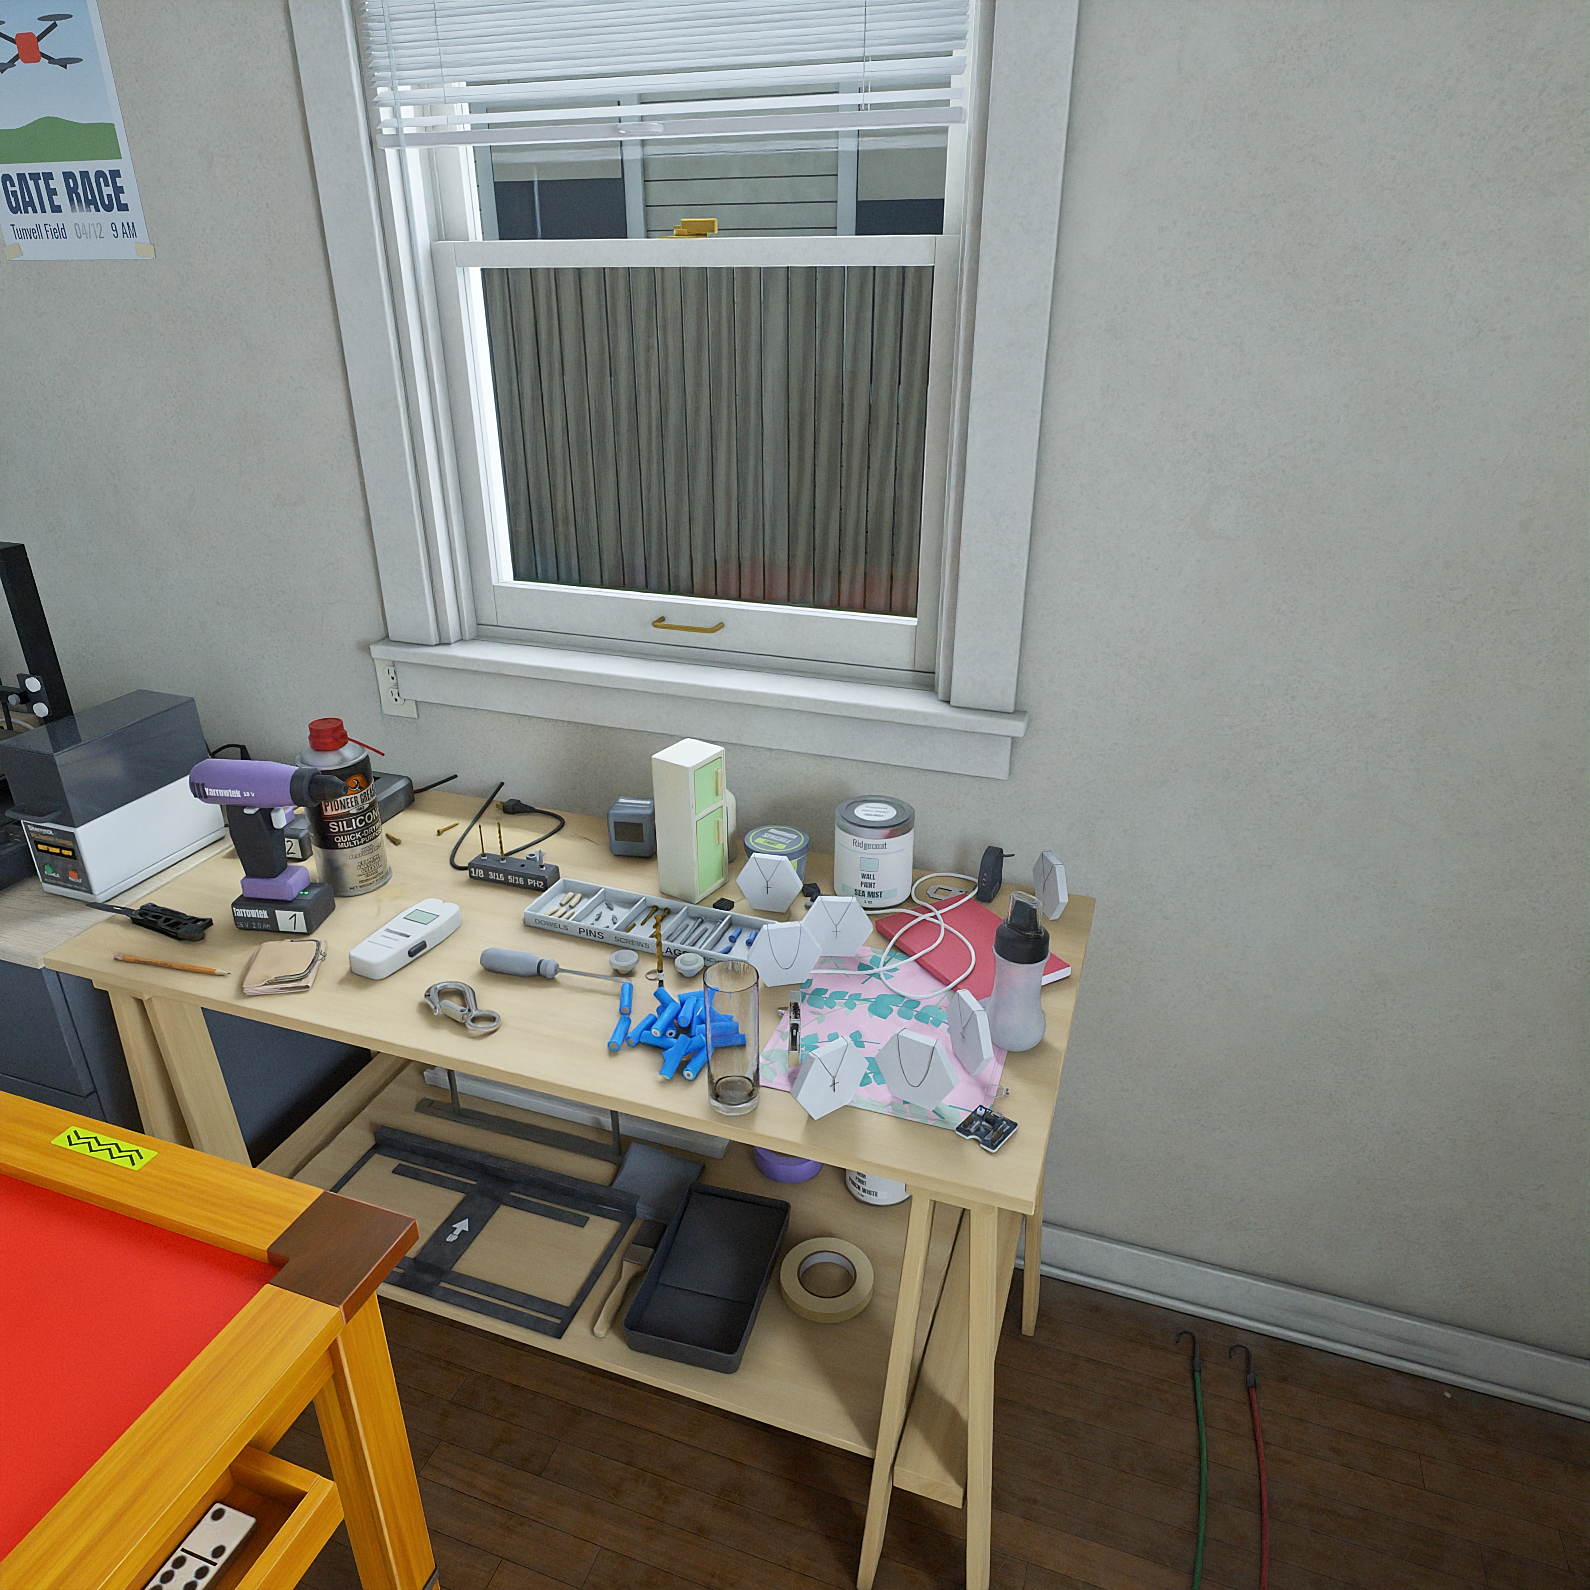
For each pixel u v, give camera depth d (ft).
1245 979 5.236
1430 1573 4.837
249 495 6.056
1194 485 4.458
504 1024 4.272
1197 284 4.179
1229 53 3.873
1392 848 4.768
